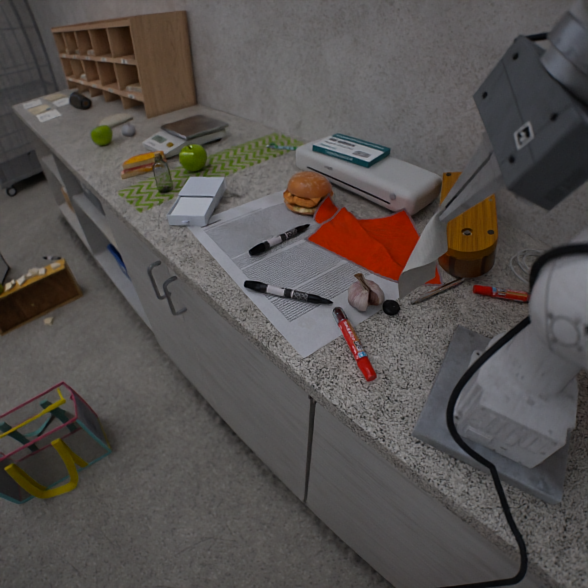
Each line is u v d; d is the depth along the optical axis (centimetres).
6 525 98.3
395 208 74.0
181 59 125.5
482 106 29.6
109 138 108.4
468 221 61.4
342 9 76.7
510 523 32.4
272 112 115.0
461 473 37.7
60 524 101.0
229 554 100.1
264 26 96.3
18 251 212.7
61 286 171.8
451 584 54.9
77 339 160.7
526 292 57.5
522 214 73.8
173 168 93.8
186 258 65.0
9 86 283.5
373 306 56.8
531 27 52.2
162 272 81.3
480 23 58.1
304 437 67.0
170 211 72.3
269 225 72.9
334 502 77.9
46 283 164.9
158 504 110.2
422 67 72.3
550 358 30.6
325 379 47.1
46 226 234.4
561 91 20.2
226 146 105.0
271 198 81.0
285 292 56.8
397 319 55.0
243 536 104.6
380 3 69.5
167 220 74.5
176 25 115.6
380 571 86.6
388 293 59.0
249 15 97.6
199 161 88.0
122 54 128.1
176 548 100.2
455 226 61.5
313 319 54.6
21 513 101.7
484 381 36.3
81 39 148.2
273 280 60.8
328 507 84.8
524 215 73.5
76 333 163.4
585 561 29.5
